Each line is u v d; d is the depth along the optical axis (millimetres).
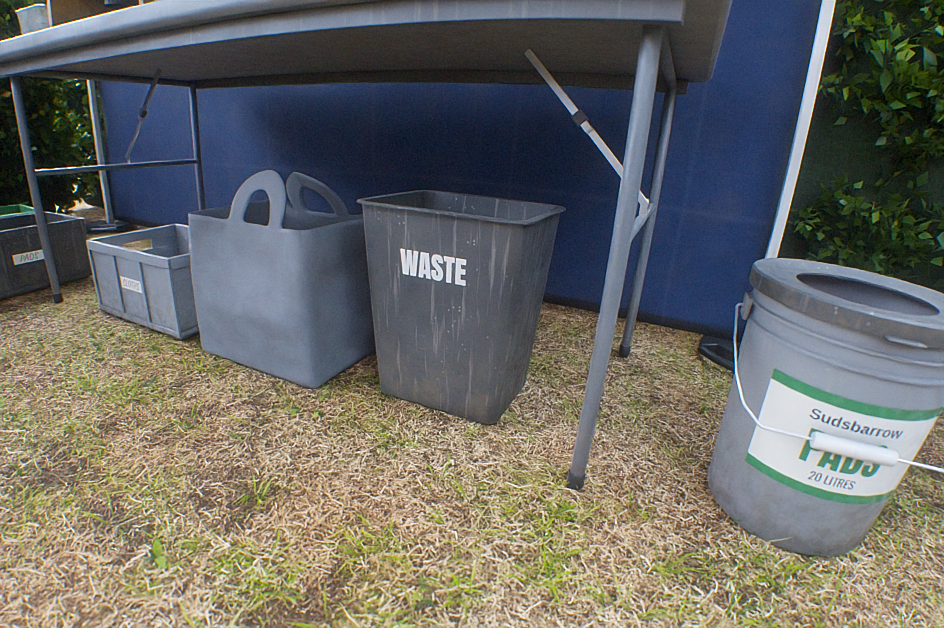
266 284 960
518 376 990
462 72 1223
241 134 1797
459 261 807
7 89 1990
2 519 584
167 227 1438
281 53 1050
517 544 654
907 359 490
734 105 1124
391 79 1311
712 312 1295
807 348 563
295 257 894
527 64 1060
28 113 2142
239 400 940
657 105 1194
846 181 1237
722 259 1246
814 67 984
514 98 1333
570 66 1033
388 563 607
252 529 637
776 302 602
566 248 1426
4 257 1317
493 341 840
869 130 1212
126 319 1273
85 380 957
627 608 559
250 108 1737
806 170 1317
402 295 885
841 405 545
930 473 830
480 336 848
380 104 1513
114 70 1292
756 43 1051
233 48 979
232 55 1075
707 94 1138
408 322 903
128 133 2105
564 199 1381
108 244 1184
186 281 1144
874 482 566
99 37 818
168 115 1938
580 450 733
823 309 530
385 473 773
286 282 931
